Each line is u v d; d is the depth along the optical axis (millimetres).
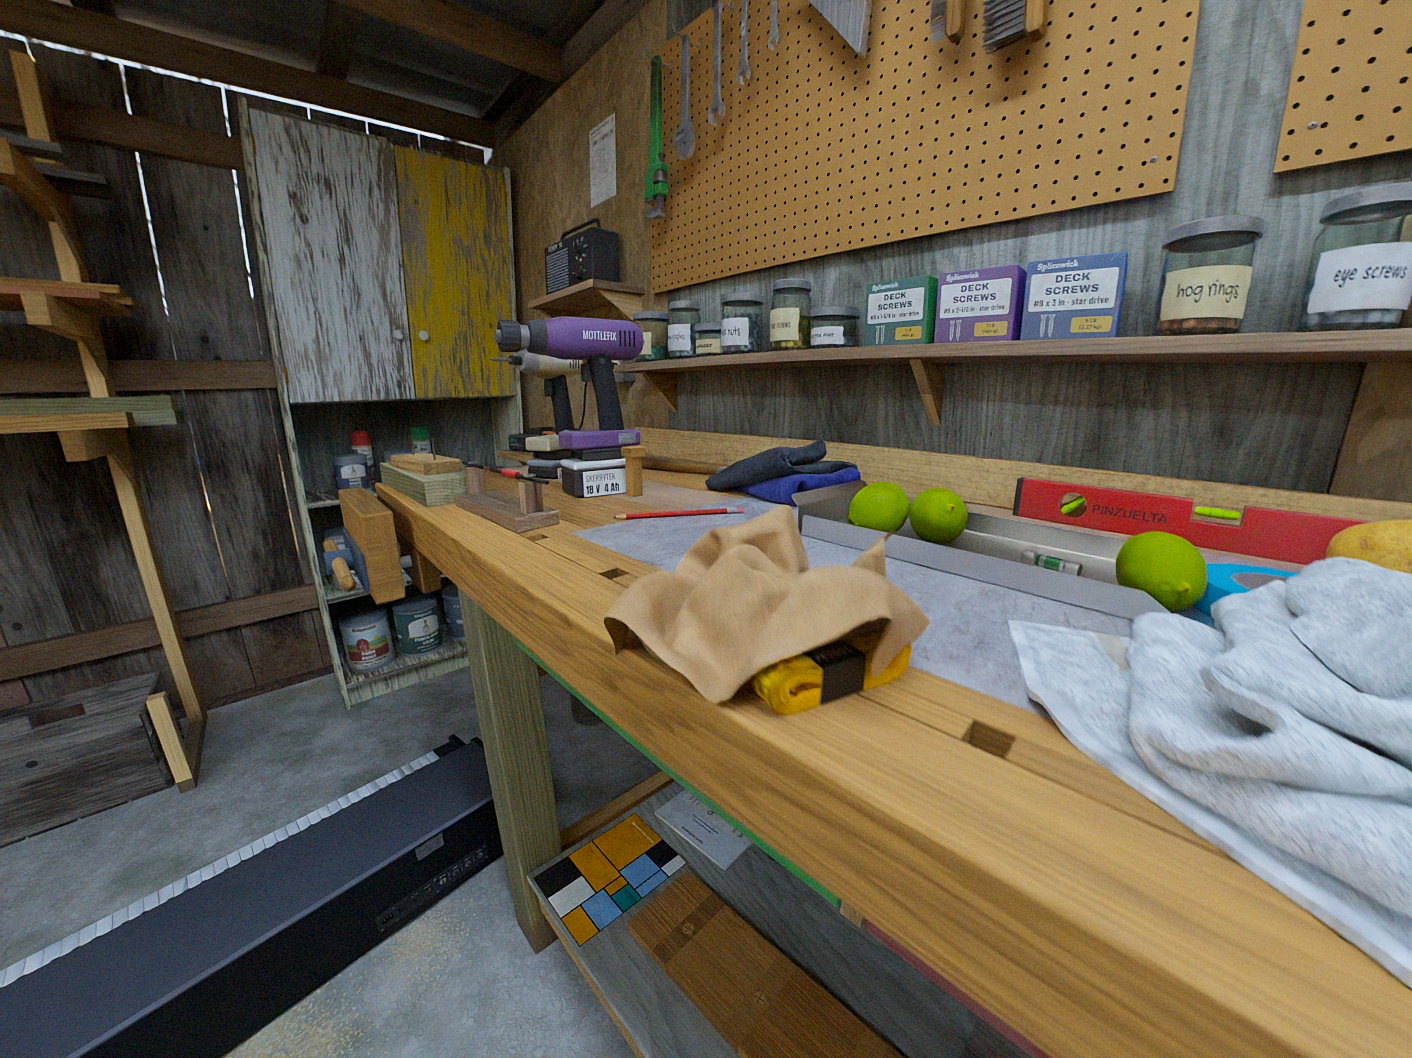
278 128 1235
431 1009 803
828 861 213
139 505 1333
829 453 927
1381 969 116
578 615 359
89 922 890
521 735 803
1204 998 116
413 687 1814
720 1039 613
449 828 998
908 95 727
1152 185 543
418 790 1090
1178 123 514
